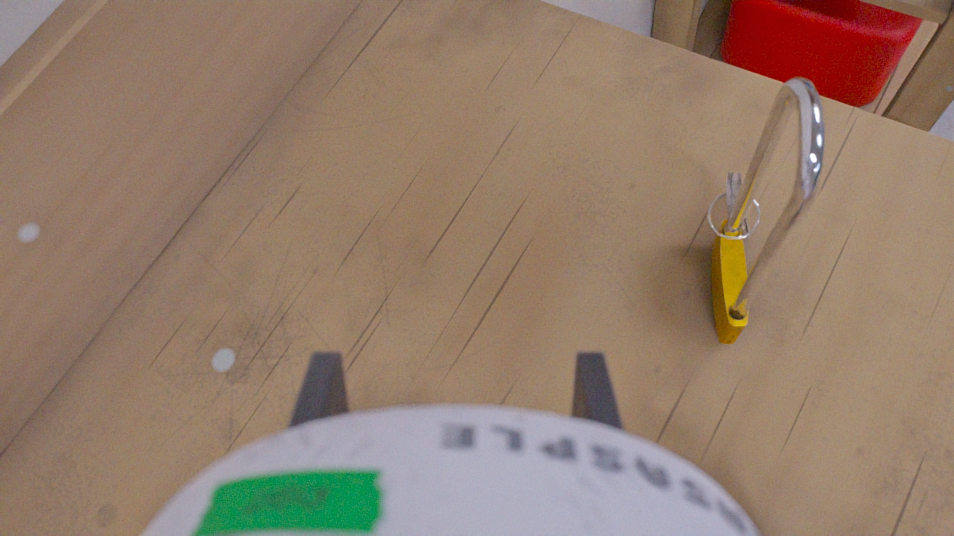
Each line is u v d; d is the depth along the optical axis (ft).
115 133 1.019
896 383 0.931
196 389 1.094
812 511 0.885
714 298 1.003
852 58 3.687
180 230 1.224
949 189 1.028
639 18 3.399
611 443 0.227
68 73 0.916
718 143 1.121
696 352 0.991
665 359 0.994
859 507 0.879
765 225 1.051
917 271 0.987
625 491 0.206
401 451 0.210
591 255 1.078
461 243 1.123
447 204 1.157
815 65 3.861
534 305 1.059
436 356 1.052
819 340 0.970
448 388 1.029
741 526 0.223
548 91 1.216
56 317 1.073
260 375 1.086
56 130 0.937
